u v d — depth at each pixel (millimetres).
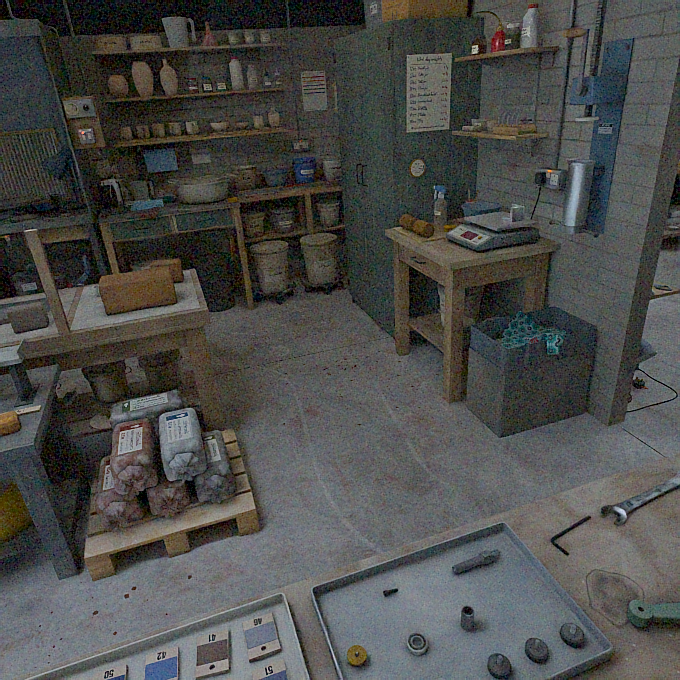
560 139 2413
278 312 4096
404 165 2925
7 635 1706
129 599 1800
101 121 3903
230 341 3665
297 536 2006
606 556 785
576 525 838
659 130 1937
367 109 3076
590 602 719
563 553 795
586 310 2476
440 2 2701
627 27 1976
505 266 2540
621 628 682
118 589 1840
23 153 3668
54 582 1886
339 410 2779
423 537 1960
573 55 2244
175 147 4004
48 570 1938
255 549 1962
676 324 3438
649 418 2534
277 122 4161
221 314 4138
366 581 770
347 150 3528
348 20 4191
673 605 677
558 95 2370
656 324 3458
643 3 1896
